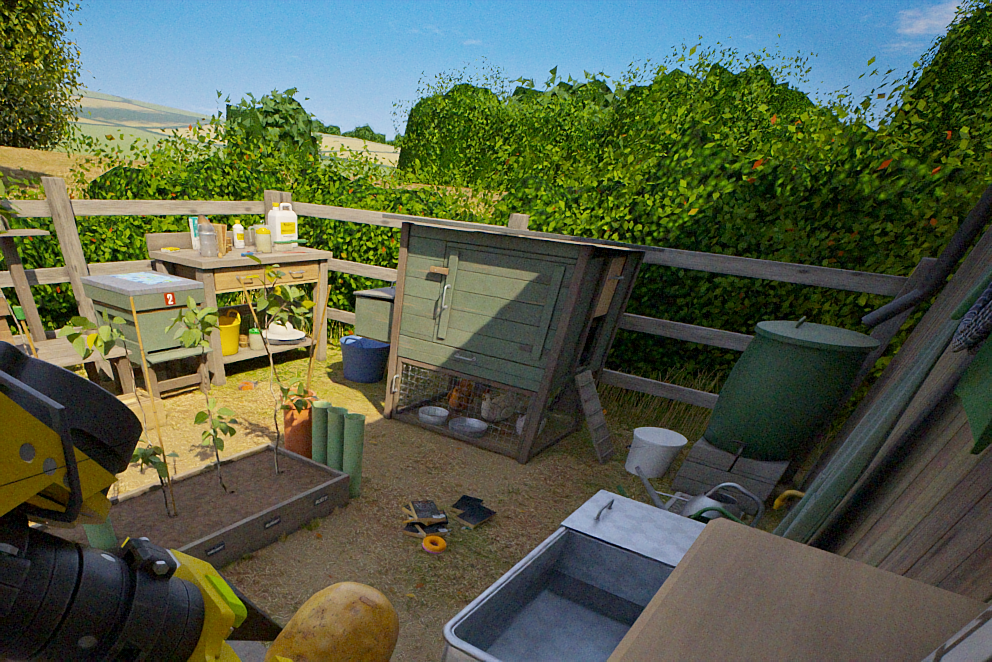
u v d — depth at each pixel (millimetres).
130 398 3274
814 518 1165
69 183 8044
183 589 241
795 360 2398
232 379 4097
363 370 4125
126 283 3175
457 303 2940
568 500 2860
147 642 217
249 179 4857
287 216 3999
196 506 2305
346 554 2361
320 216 4210
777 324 2519
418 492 2839
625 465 3226
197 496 2373
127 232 4157
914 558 691
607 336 3195
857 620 146
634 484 3056
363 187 4858
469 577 2266
